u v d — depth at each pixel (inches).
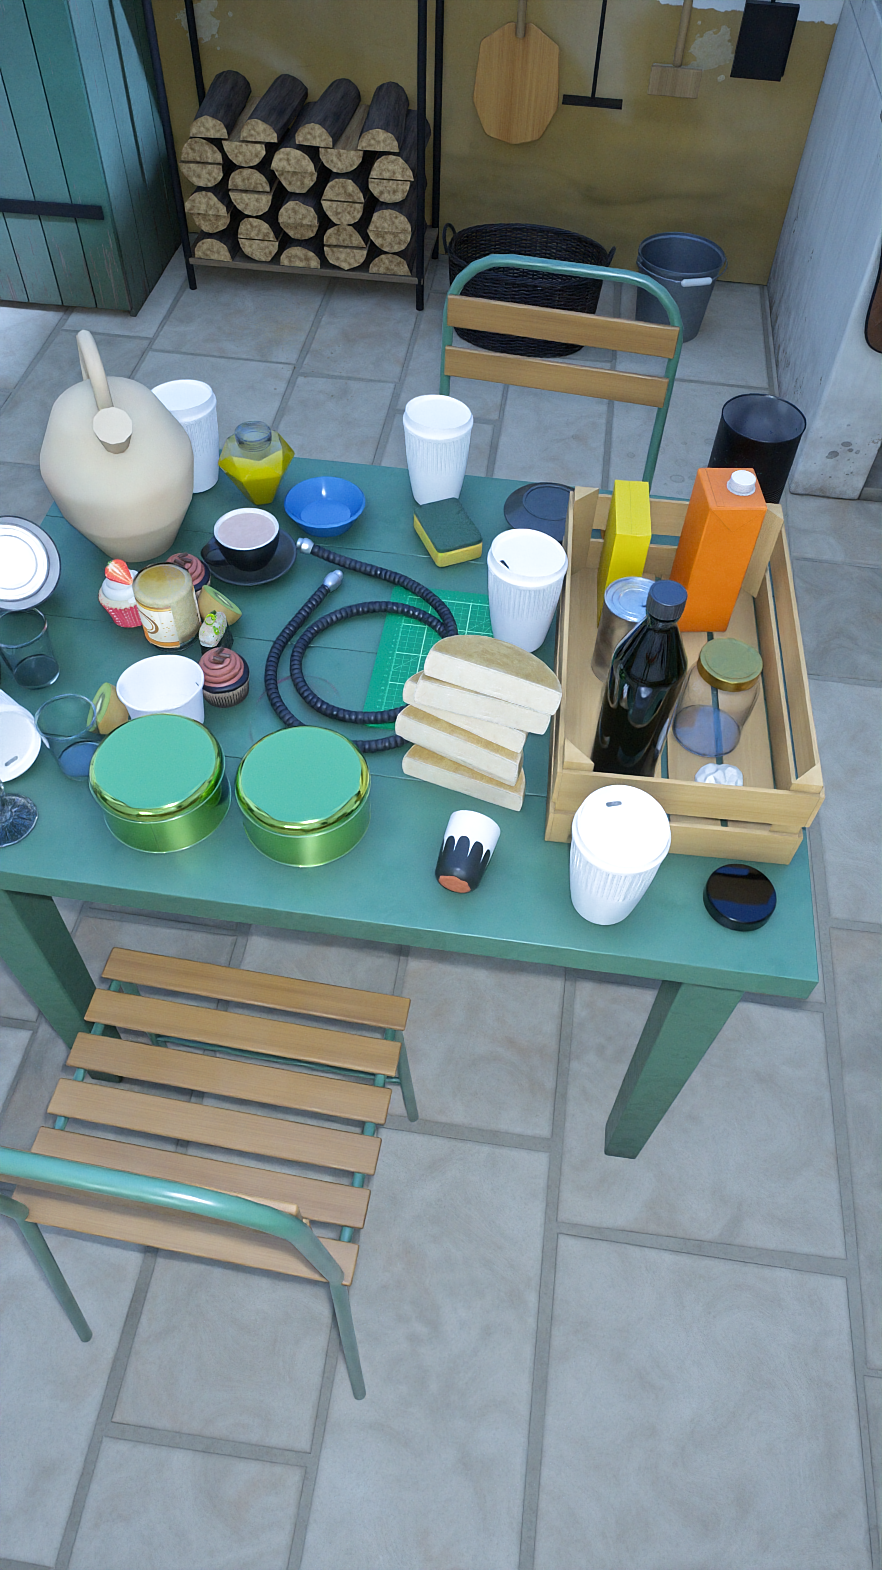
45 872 42.02
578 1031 69.95
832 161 102.99
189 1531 52.88
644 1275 60.87
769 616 49.30
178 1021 50.45
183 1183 29.08
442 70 115.54
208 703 47.62
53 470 48.15
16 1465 54.39
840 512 103.70
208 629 47.63
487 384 115.73
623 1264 61.22
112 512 48.63
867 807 81.77
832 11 107.18
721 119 116.79
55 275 119.03
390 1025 50.60
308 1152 46.83
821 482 103.49
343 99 114.82
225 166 116.11
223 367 116.60
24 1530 52.70
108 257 116.20
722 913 40.85
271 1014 70.27
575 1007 71.06
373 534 54.93
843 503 104.58
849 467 101.69
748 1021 70.67
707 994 45.26
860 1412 56.92
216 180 115.97
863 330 90.67
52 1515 53.13
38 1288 59.62
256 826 41.23
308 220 117.51
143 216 120.72
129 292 120.23
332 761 42.00
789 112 115.26
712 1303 60.02
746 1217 62.96
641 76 114.41
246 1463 54.75
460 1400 56.80
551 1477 54.73
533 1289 60.28
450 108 119.68
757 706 47.96
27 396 112.52
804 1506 54.11
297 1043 49.92
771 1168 64.77
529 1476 54.84
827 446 100.21
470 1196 63.35
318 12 113.73
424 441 52.24
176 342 119.63
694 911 41.64
